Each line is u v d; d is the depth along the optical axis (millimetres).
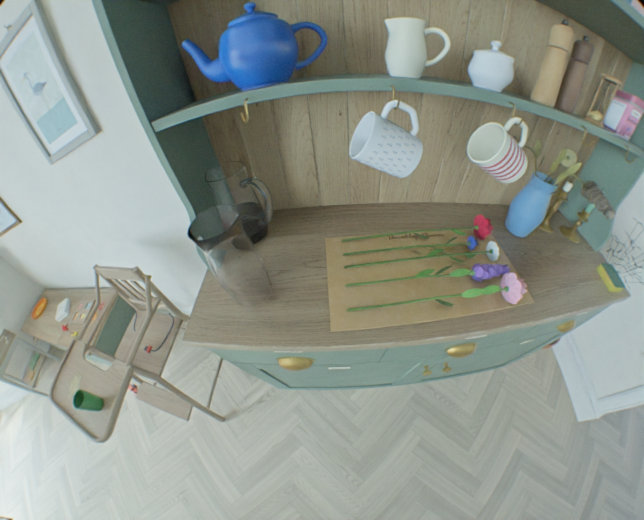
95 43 231
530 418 783
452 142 473
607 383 549
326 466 835
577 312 339
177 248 859
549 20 172
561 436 651
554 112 224
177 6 218
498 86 248
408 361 556
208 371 1197
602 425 571
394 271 473
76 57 236
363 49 324
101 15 114
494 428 812
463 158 505
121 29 152
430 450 820
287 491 758
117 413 423
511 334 443
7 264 915
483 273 410
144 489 689
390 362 552
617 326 554
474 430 834
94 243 809
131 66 200
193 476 785
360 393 1067
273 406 1054
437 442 839
